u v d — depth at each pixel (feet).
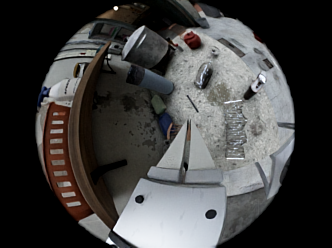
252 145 0.516
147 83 0.871
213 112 0.877
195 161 0.200
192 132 0.338
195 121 1.071
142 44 0.619
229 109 0.724
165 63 1.315
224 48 0.498
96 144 0.657
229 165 0.733
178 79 1.173
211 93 0.854
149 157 1.108
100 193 0.227
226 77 0.660
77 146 0.188
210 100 0.881
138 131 1.160
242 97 0.573
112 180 0.615
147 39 0.579
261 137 0.418
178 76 1.163
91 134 0.596
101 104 0.849
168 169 0.196
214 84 0.799
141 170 0.930
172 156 0.246
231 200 1.808
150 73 0.816
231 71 0.583
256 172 1.414
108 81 1.027
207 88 0.880
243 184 1.811
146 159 1.059
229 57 0.517
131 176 0.799
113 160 0.738
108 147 0.756
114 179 0.638
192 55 0.897
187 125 0.419
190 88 1.056
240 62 0.432
